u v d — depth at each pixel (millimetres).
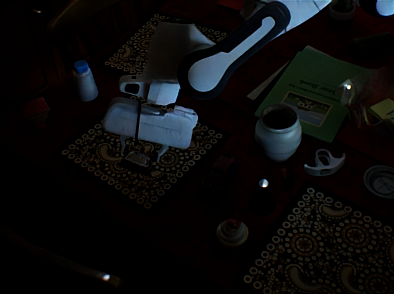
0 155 1518
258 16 1128
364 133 1448
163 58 1209
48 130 1493
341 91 1548
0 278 2007
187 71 1128
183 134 1284
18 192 1664
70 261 1093
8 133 1488
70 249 1529
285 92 1549
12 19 2214
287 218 1258
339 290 1126
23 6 2224
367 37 1677
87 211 1366
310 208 1277
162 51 1207
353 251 1191
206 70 1123
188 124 1279
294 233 1229
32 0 2249
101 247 1440
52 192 1440
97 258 1502
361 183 1332
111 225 1322
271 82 1601
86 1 1823
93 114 1534
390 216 1260
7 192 1667
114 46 1764
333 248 1198
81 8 1813
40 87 2471
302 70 1617
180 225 1257
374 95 1555
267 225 1251
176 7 1921
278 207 1286
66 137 1471
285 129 1312
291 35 1782
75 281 1117
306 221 1251
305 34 1784
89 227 1419
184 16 1879
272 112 1387
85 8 1826
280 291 1128
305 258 1182
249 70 1657
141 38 1785
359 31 1788
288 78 1592
